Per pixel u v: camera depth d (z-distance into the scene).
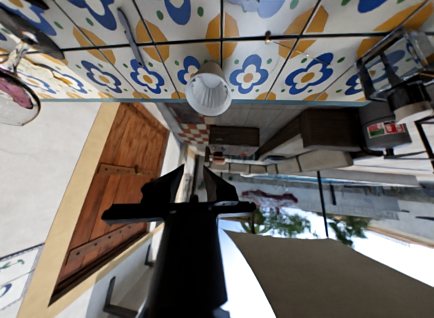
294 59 0.181
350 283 1.234
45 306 0.608
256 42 0.165
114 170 1.026
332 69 0.190
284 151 1.716
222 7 0.136
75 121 0.687
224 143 1.650
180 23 0.151
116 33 0.169
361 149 0.952
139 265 1.397
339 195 7.432
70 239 0.702
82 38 0.178
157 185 0.094
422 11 0.119
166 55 0.194
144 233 1.524
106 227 0.997
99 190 0.915
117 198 1.087
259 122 1.554
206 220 0.082
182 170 0.152
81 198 0.746
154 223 1.674
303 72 0.200
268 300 1.008
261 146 2.511
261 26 0.147
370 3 0.119
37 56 0.215
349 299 1.039
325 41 0.155
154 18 0.149
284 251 1.863
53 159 0.607
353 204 7.221
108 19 0.153
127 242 1.236
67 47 0.194
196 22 0.149
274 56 0.180
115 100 0.337
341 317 0.881
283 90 0.242
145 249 1.497
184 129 2.013
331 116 1.105
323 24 0.139
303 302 0.997
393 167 3.139
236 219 11.096
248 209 0.123
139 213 0.096
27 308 0.545
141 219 0.091
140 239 1.376
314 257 1.725
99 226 0.935
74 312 0.748
